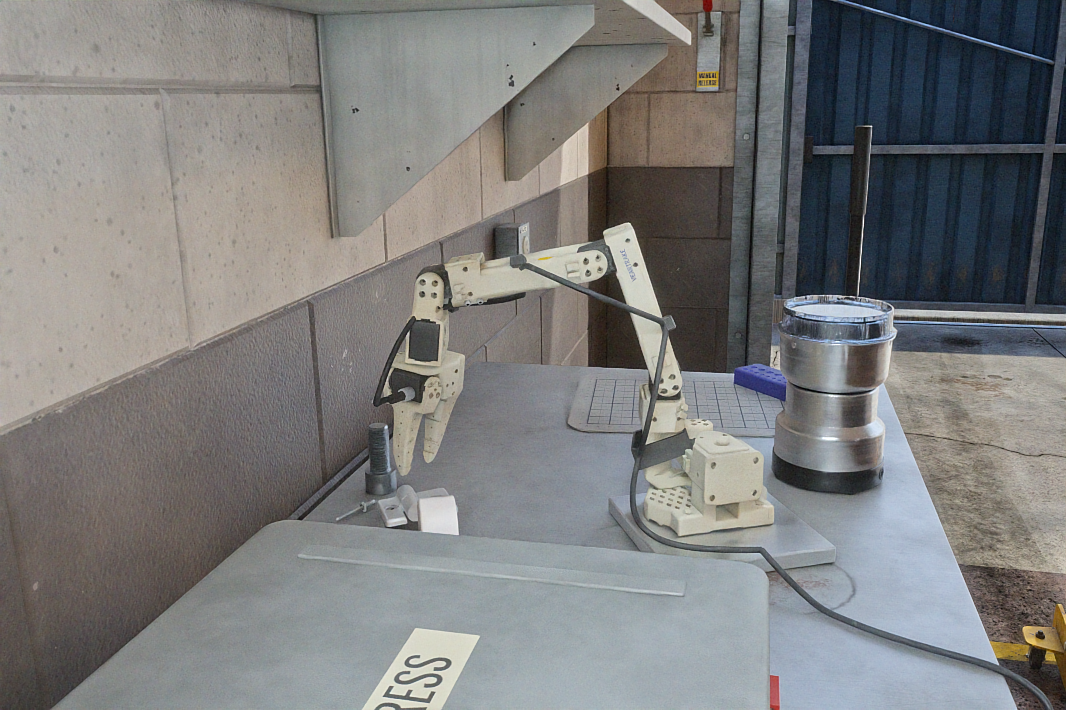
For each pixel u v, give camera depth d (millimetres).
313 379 942
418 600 514
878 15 5598
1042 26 5441
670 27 1241
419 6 851
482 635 480
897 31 5621
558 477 937
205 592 527
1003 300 5845
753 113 2525
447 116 918
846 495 883
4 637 563
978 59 5535
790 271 5938
